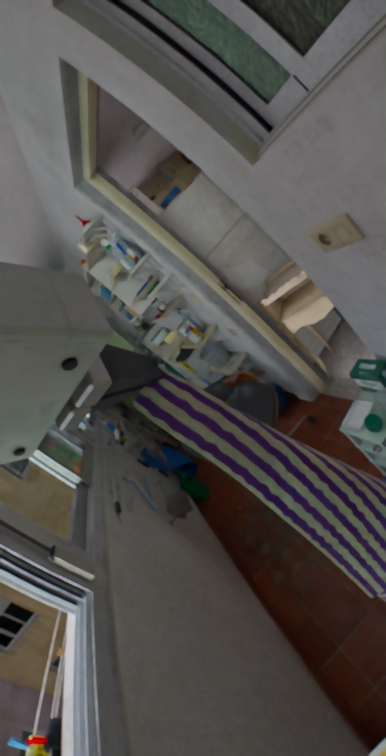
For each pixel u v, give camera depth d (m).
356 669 0.800
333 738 0.563
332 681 0.824
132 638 0.614
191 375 3.501
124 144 2.566
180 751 0.376
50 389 0.111
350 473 0.226
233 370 2.111
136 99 0.690
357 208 0.596
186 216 1.911
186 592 0.983
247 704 0.580
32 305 0.086
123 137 2.423
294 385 2.025
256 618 1.086
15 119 1.147
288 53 0.446
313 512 0.211
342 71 0.384
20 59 0.740
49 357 0.094
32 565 0.670
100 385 0.129
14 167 1.510
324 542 0.219
